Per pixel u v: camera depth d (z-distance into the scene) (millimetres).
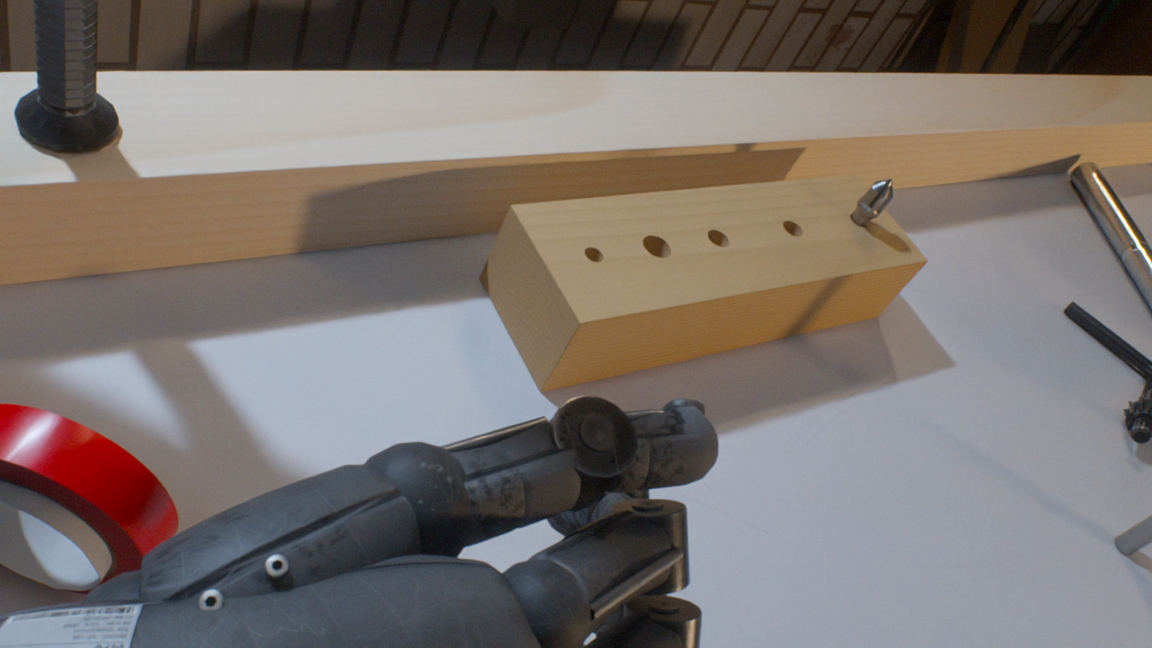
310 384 273
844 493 324
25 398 238
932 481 344
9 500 181
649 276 303
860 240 363
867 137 418
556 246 296
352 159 284
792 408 342
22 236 246
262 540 112
